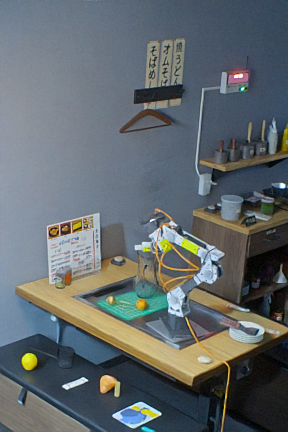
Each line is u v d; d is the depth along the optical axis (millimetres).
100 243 4781
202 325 4165
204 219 5249
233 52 5097
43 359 4297
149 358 3816
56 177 4389
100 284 4499
